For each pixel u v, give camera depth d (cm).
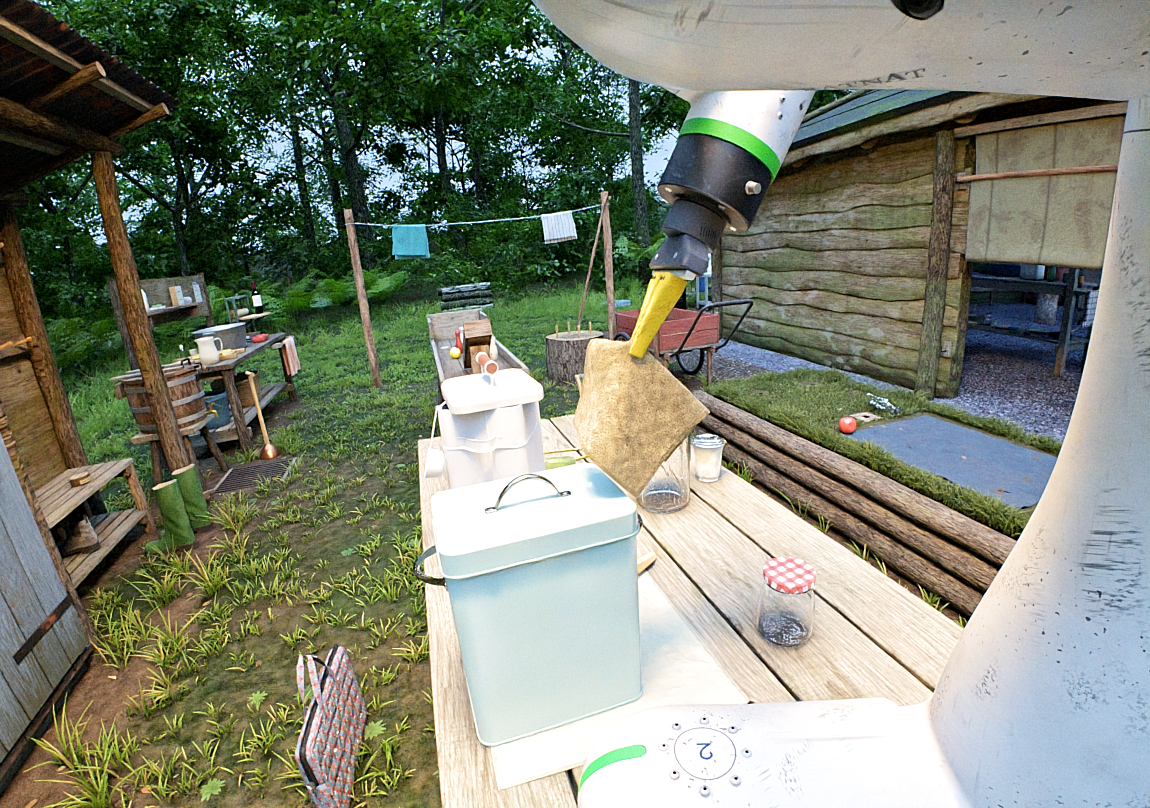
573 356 486.6
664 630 71.2
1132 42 8.5
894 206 389.6
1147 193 12.7
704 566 84.9
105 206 223.7
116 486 339.1
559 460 123.5
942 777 22.5
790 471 243.4
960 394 390.0
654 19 9.7
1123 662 15.2
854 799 22.1
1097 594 16.0
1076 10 8.0
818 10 8.8
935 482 179.4
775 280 550.5
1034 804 18.2
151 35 955.6
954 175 331.1
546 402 452.4
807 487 239.8
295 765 131.6
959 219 337.8
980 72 10.3
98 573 229.0
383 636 181.5
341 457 361.7
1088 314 389.0
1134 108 12.9
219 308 1012.5
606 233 591.5
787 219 514.1
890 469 195.8
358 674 164.7
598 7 9.9
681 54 10.7
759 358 553.7
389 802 121.2
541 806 48.4
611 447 53.1
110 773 123.5
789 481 248.4
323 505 289.2
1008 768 19.1
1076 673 16.6
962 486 177.2
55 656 144.0
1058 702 17.2
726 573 82.6
